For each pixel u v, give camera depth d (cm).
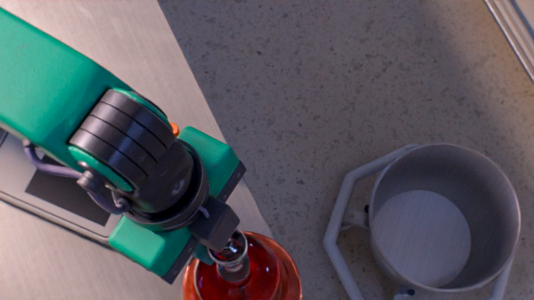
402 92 207.1
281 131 203.7
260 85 206.8
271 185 200.1
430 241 187.9
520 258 196.6
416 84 207.7
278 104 205.6
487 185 172.7
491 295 183.3
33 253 104.7
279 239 196.6
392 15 212.6
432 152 170.0
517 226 163.2
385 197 185.5
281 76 207.6
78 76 55.3
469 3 213.9
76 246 105.0
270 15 211.9
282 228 197.4
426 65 209.1
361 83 207.5
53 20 113.1
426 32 211.5
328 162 201.9
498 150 203.6
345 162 202.0
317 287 193.8
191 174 60.4
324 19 211.9
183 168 59.0
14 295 103.2
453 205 190.3
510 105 206.8
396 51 210.0
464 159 170.7
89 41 112.4
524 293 194.5
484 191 175.3
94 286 103.7
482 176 172.0
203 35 210.0
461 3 213.9
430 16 212.7
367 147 203.1
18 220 105.7
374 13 212.6
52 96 54.9
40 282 103.7
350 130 204.2
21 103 55.0
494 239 174.1
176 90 110.8
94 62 55.8
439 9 213.3
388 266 167.1
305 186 200.2
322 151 202.6
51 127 54.4
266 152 202.2
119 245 63.6
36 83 55.4
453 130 204.7
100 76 55.6
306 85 207.1
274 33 210.6
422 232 188.4
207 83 206.7
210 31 210.4
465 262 186.8
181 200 61.2
